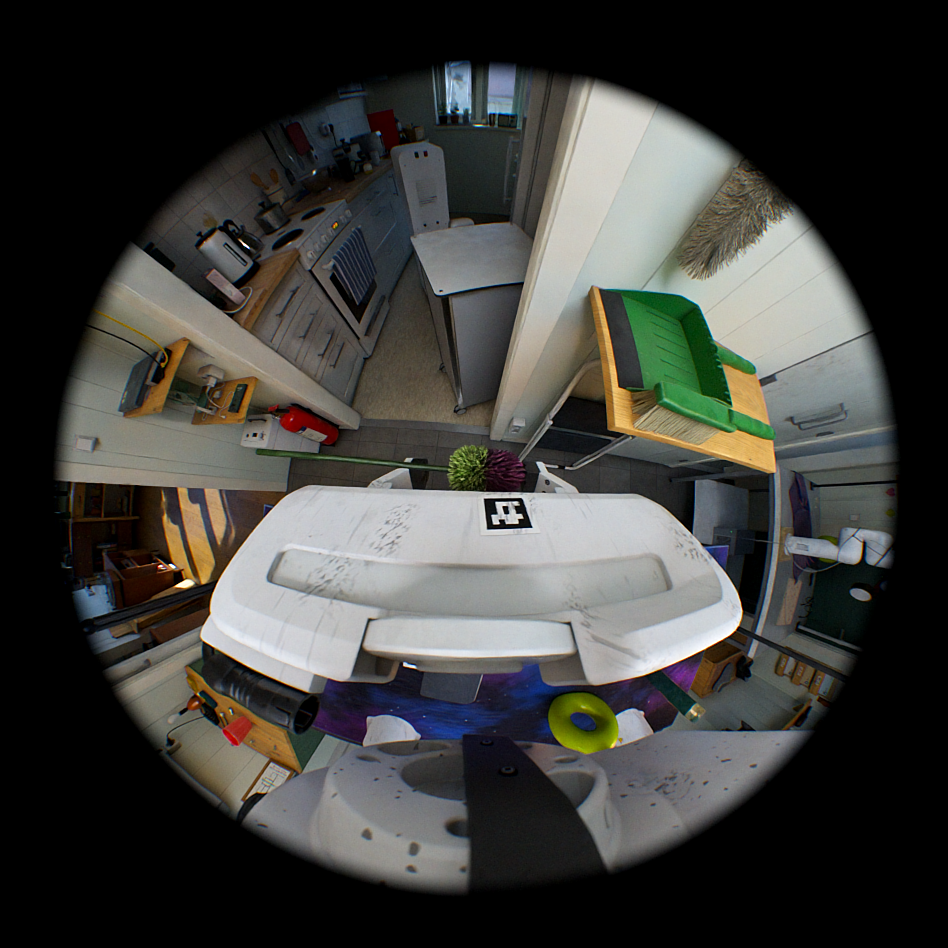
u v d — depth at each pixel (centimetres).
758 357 21.8
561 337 38.0
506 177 50.3
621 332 22.2
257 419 76.9
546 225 16.1
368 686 38.2
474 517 7.2
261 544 5.1
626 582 5.1
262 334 48.4
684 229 10.5
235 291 34.4
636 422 20.5
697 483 104.9
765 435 14.6
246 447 85.1
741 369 18.1
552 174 11.5
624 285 22.0
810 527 47.2
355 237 62.6
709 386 20.4
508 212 154.9
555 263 21.0
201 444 57.7
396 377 130.1
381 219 81.7
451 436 126.7
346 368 107.0
